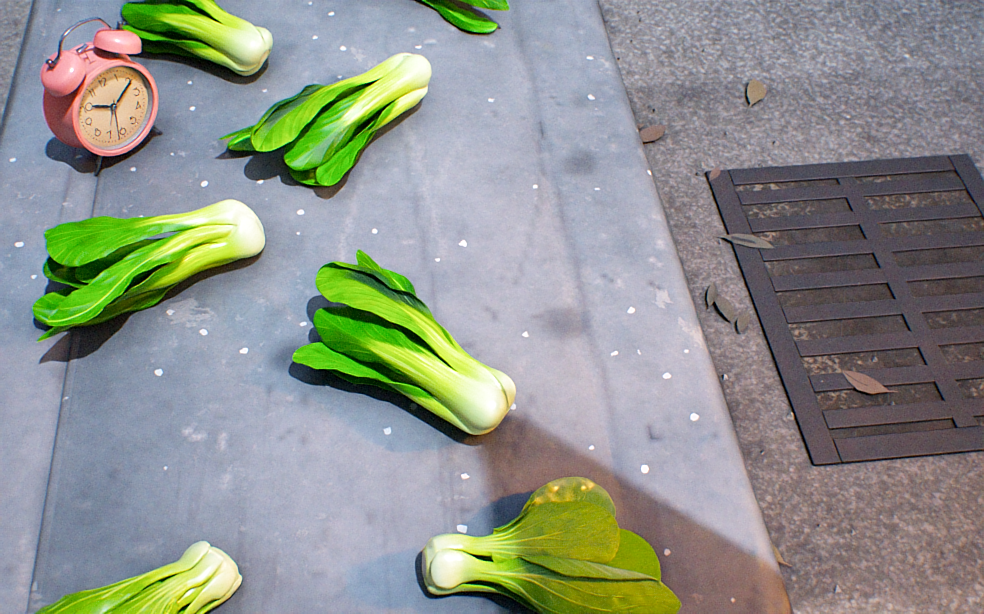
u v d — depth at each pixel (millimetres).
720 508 976
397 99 1282
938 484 1170
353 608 907
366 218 1205
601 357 1086
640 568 931
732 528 963
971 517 1144
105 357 1074
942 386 1249
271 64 1382
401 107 1284
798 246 1392
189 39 1400
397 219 1205
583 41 1427
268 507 968
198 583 873
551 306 1126
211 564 880
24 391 1047
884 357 1280
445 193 1233
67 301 1029
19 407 1035
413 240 1184
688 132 1541
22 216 1201
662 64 1643
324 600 911
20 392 1046
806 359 1277
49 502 968
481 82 1365
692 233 1411
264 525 956
